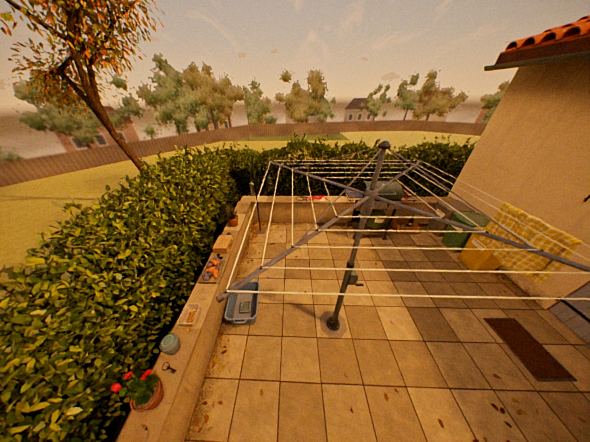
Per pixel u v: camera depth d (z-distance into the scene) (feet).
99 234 4.305
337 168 12.053
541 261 2.956
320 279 9.032
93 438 3.749
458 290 8.369
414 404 5.305
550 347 6.402
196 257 8.219
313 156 11.674
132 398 3.630
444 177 12.408
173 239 6.632
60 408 3.125
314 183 12.717
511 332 6.817
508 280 8.757
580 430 4.781
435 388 5.589
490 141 9.735
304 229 12.419
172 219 6.631
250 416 5.168
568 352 6.258
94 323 3.777
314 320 7.380
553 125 7.329
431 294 8.237
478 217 9.616
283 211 12.576
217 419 5.129
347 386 5.674
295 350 6.513
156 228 5.498
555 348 6.371
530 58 7.147
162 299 6.088
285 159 12.252
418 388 5.596
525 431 4.804
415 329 7.016
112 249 4.320
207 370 6.071
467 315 7.419
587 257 6.438
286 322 7.337
